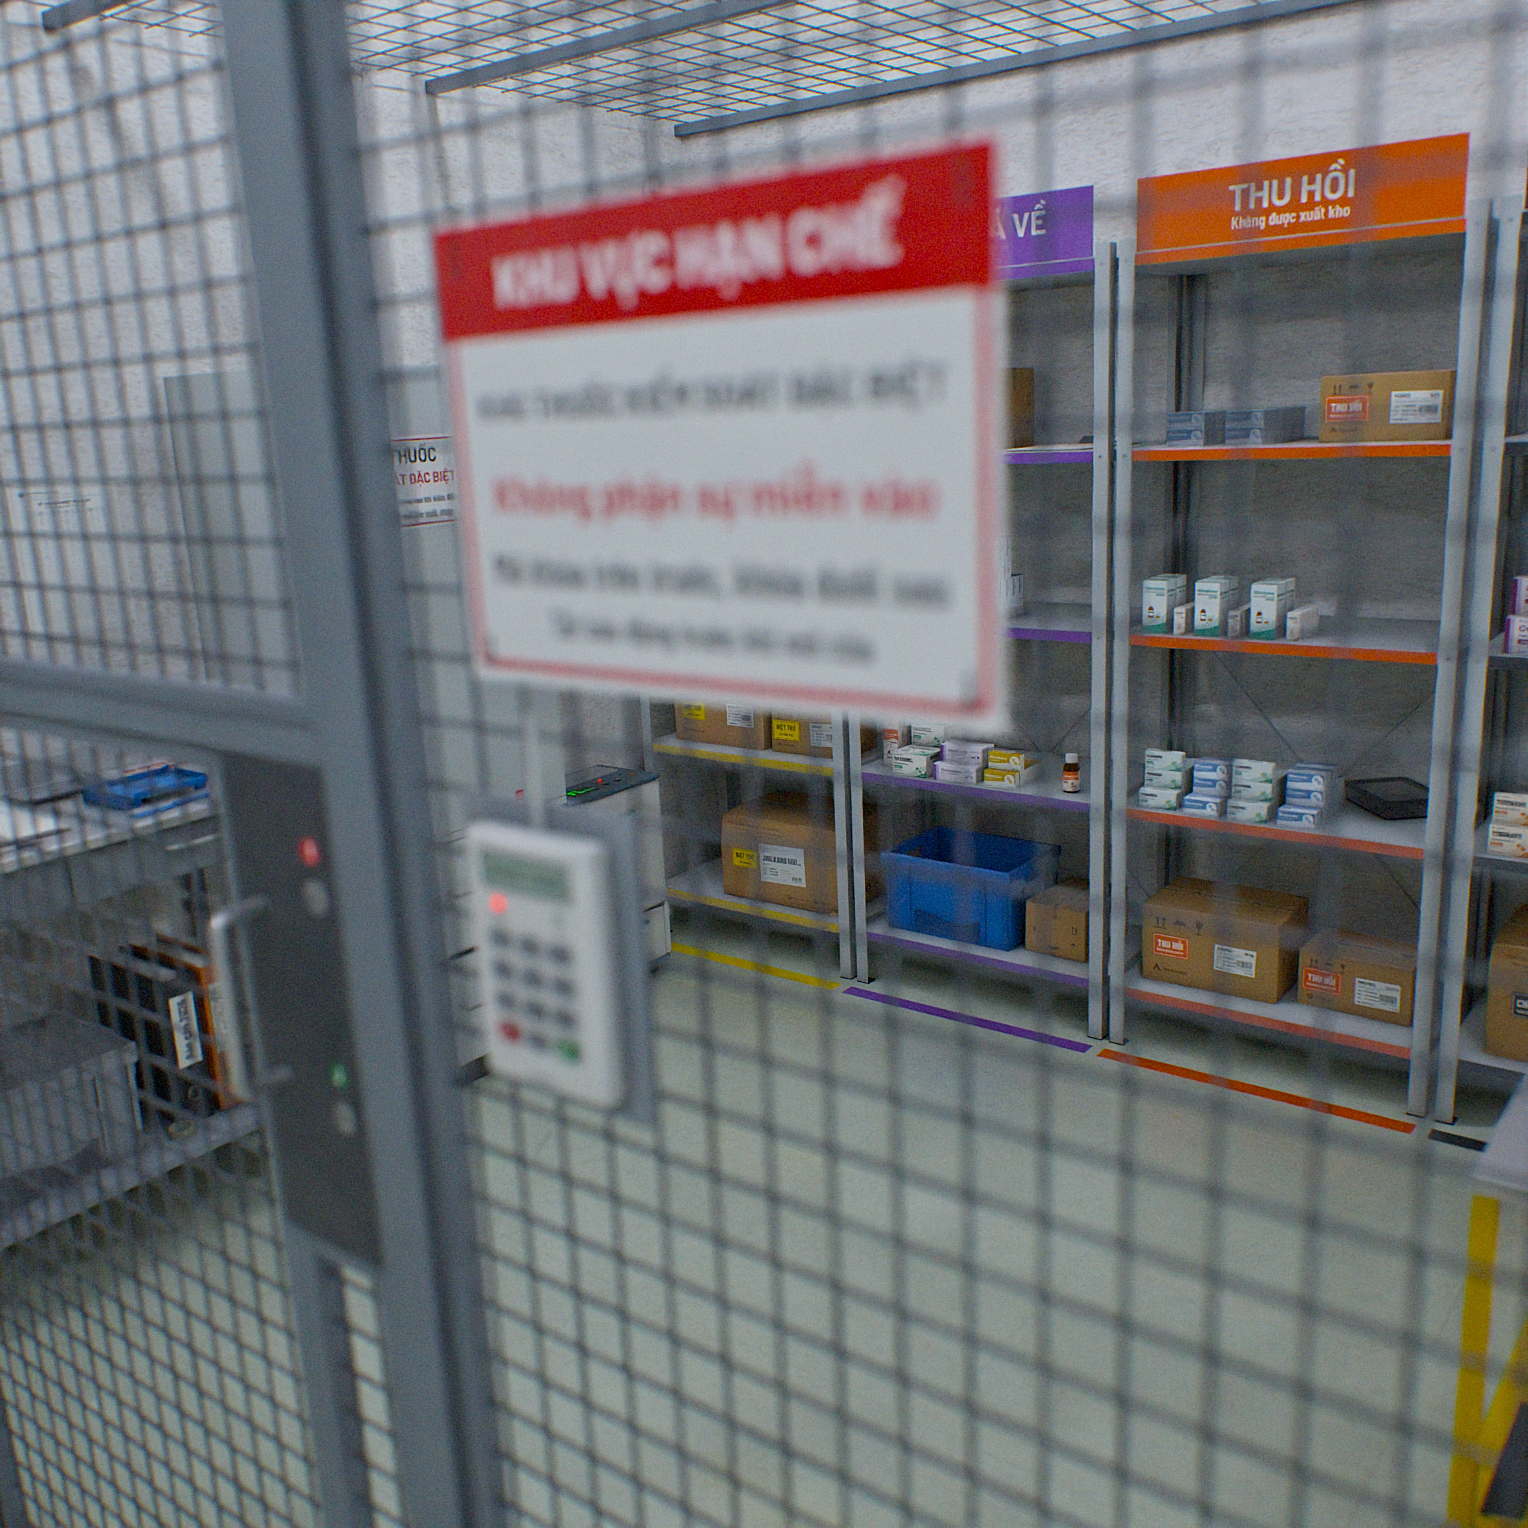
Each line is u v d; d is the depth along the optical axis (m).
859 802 3.941
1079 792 3.605
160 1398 1.656
